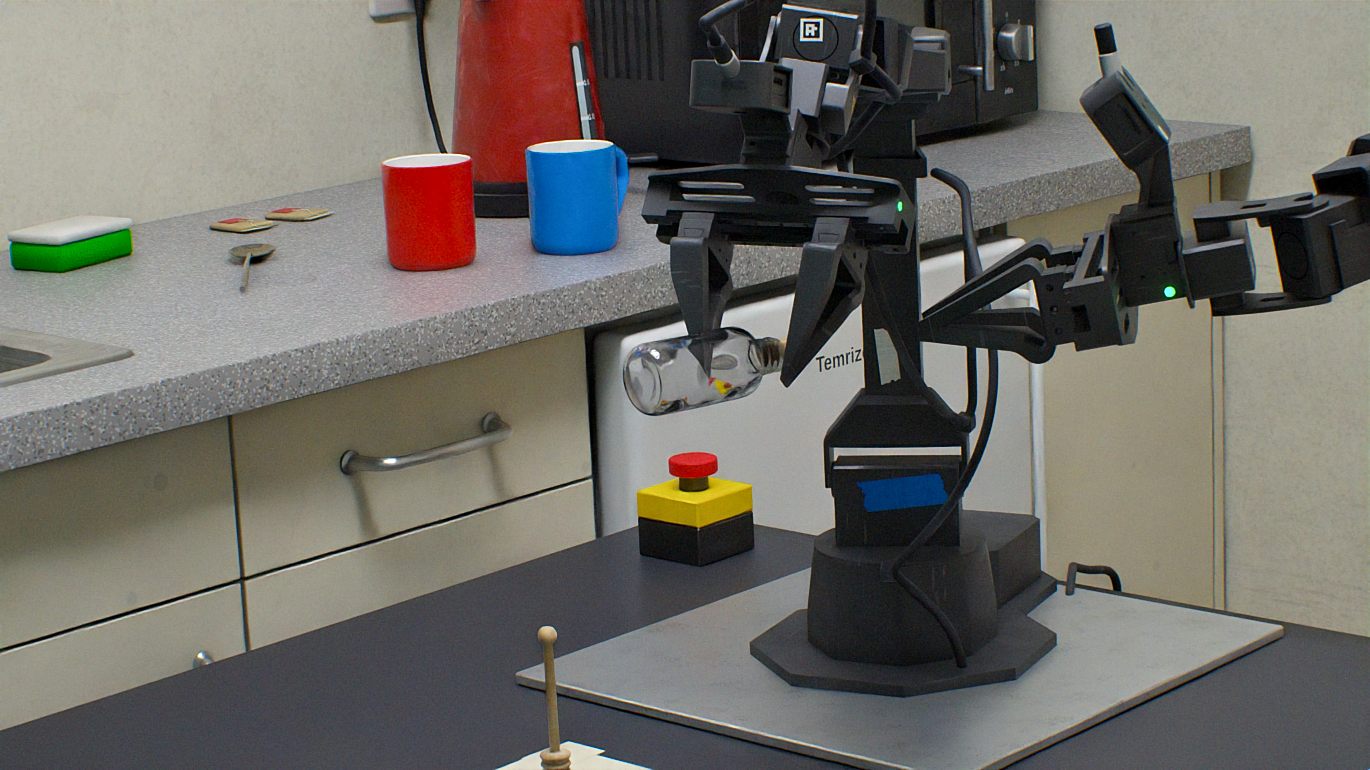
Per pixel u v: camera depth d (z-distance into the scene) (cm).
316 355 251.2
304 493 257.1
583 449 280.2
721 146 324.2
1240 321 352.5
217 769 212.3
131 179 314.4
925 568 221.3
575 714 220.7
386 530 264.2
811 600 227.5
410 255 279.8
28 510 237.2
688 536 256.2
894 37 186.1
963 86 342.6
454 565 270.3
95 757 215.7
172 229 309.5
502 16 304.3
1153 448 345.1
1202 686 220.0
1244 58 345.7
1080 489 335.9
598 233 284.5
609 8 331.5
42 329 262.2
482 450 271.2
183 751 216.2
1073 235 330.0
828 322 175.2
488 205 306.5
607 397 280.1
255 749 216.1
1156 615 233.9
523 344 273.4
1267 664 224.0
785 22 181.8
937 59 208.0
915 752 206.8
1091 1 358.4
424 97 341.8
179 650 249.4
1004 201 314.1
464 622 243.8
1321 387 346.7
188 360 246.9
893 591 221.3
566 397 278.0
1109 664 223.0
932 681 218.5
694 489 258.3
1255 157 347.1
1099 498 338.7
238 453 251.6
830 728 212.4
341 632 242.6
